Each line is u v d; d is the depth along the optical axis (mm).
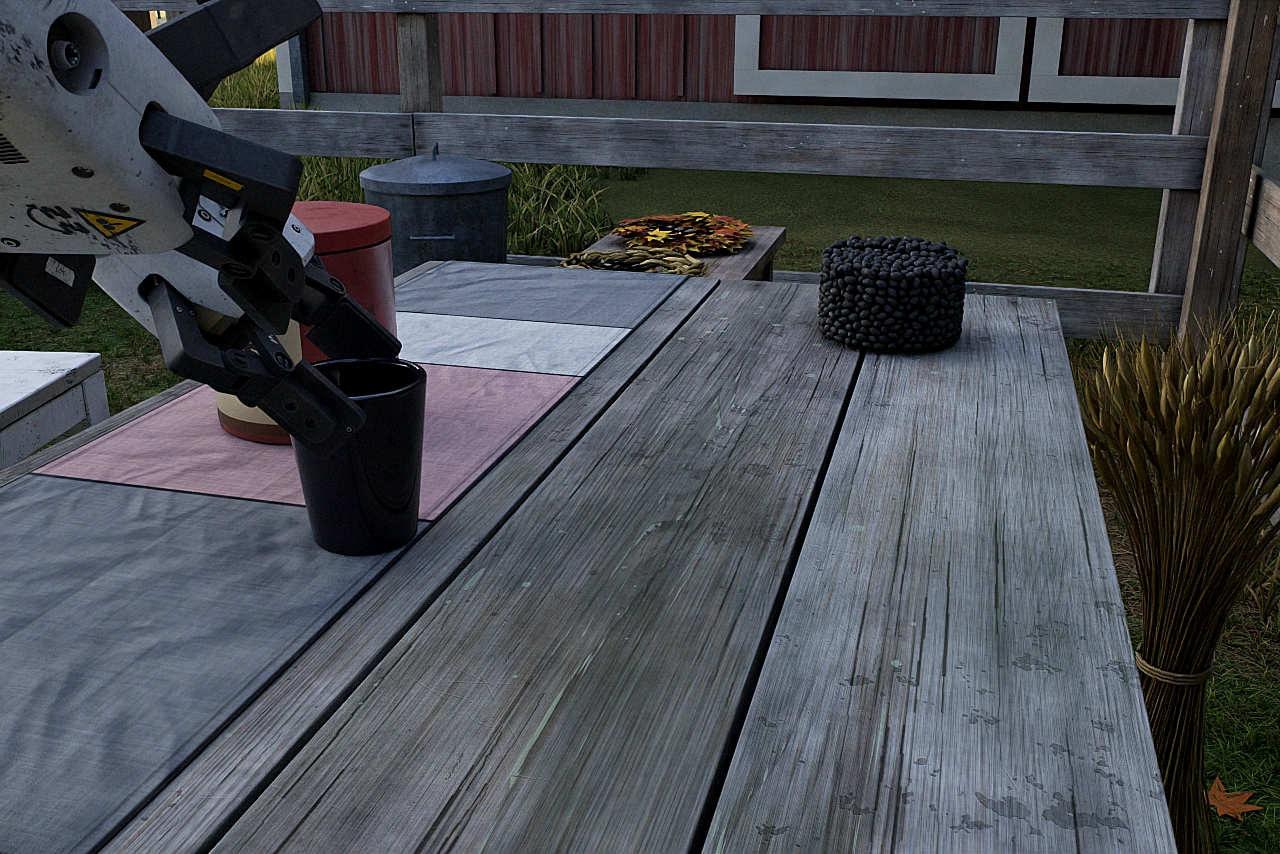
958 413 807
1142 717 471
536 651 517
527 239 4886
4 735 456
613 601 559
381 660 520
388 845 400
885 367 905
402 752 448
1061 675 500
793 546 616
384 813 415
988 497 674
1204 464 1304
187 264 517
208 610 548
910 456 733
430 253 3252
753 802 421
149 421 787
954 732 461
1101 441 1314
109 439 755
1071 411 812
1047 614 548
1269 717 1778
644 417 799
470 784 431
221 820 412
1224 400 1281
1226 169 2587
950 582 578
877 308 923
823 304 968
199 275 519
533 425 781
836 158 3483
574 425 784
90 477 697
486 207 3272
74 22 320
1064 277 4478
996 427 782
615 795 425
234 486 685
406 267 3278
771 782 432
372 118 3816
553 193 5802
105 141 327
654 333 993
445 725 465
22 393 1045
